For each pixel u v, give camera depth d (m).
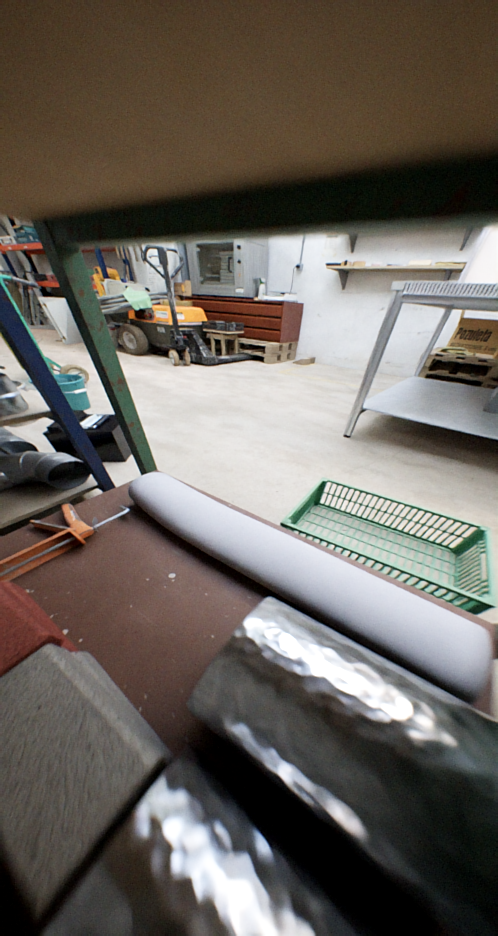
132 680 0.377
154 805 0.214
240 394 2.165
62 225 0.388
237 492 1.050
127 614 0.454
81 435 0.709
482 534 0.745
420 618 0.411
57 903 0.237
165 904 0.175
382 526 0.924
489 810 0.202
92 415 1.159
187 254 3.123
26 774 0.234
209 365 3.057
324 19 0.097
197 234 0.295
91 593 0.482
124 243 0.367
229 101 0.140
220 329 3.050
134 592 0.489
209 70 0.122
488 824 0.197
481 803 0.205
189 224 0.293
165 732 0.334
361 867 0.261
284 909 0.184
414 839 0.199
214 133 0.167
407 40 0.103
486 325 2.138
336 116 0.146
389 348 3.024
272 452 1.349
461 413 1.431
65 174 0.241
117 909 0.172
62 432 1.047
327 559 0.502
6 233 4.860
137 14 0.100
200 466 1.198
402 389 1.807
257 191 0.244
